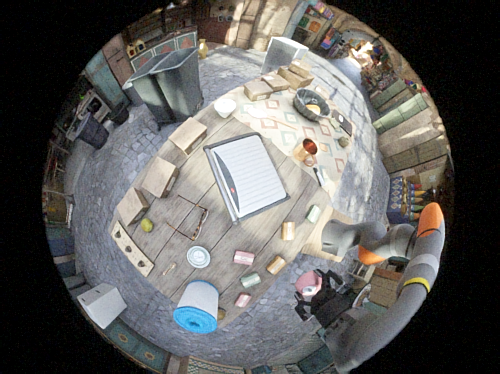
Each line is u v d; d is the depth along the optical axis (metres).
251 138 0.478
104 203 1.002
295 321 1.186
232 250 0.503
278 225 0.548
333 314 0.125
